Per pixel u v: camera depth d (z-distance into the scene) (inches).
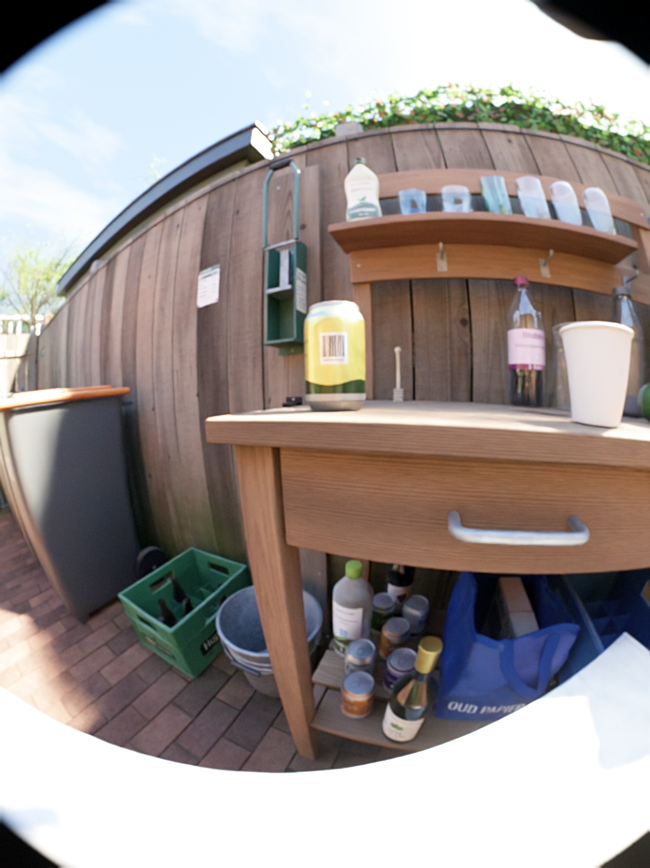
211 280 33.06
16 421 20.96
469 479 7.89
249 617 31.17
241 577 36.72
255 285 30.94
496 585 21.61
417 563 9.01
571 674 9.94
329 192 25.02
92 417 32.77
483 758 3.18
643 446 4.72
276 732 19.83
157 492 46.01
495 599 20.38
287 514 10.53
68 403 28.55
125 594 28.34
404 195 19.62
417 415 9.33
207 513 41.42
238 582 35.99
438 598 30.25
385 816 2.19
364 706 14.46
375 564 32.44
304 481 9.96
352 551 9.83
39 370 72.39
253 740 18.43
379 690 17.83
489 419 8.18
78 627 28.00
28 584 32.19
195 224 32.48
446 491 8.22
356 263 22.93
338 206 25.18
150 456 44.77
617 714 2.34
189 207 32.32
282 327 29.34
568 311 19.27
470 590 18.00
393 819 2.08
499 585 20.23
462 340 24.31
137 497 49.59
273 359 30.66
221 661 29.59
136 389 43.39
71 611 27.80
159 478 44.85
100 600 32.87
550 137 12.07
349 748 17.95
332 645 23.47
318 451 9.53
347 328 10.34
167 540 48.06
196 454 39.72
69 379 57.13
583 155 11.25
